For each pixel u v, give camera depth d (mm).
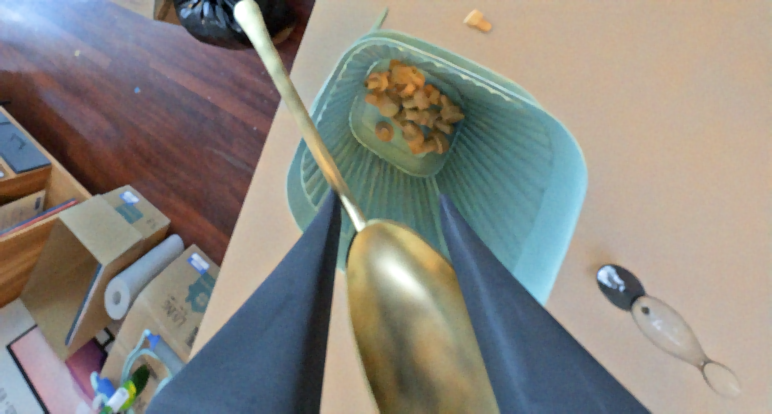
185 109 1499
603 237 379
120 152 1553
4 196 1327
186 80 1549
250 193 542
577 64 439
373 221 113
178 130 1476
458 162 388
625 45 428
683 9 418
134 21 1800
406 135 442
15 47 2116
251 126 1356
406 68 448
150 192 1427
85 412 910
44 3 2156
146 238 1213
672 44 411
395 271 112
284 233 503
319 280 80
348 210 113
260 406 53
